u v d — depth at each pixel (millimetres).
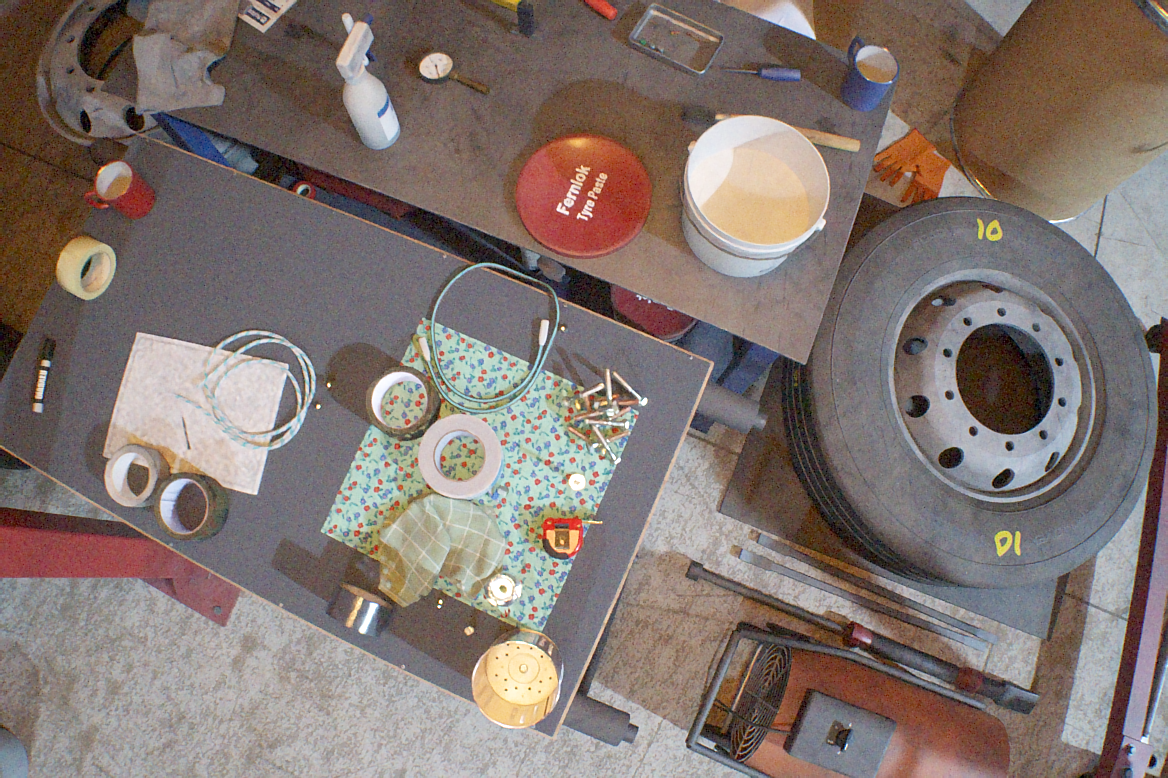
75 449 1287
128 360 1321
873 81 1234
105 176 1316
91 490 1271
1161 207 2260
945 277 1899
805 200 1210
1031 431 1763
